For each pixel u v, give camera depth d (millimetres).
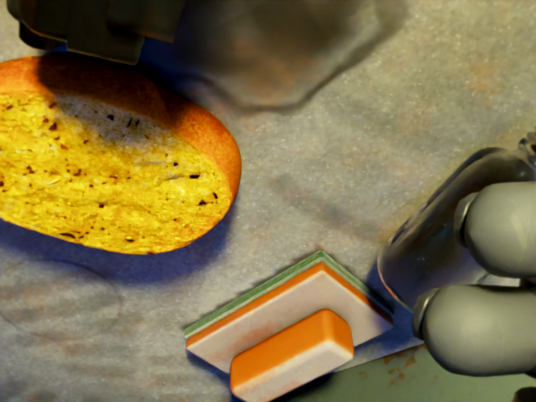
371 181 312
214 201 283
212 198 281
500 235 99
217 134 277
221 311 364
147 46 264
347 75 275
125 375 406
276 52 267
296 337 346
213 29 260
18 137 259
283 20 259
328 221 328
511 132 296
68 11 196
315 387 407
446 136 296
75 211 284
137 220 289
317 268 334
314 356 337
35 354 390
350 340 344
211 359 375
